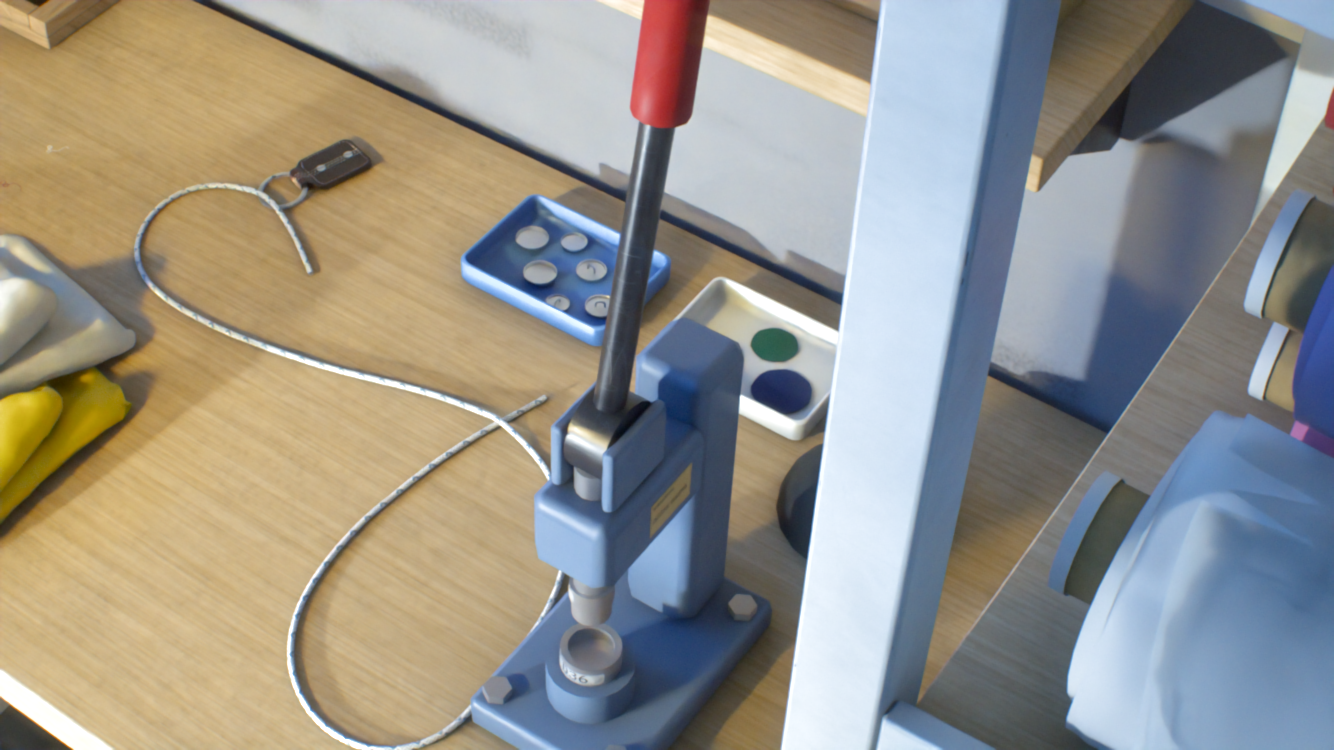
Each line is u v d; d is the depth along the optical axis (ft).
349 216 4.705
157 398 4.298
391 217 4.708
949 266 1.788
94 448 4.195
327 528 4.080
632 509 3.358
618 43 4.545
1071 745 2.338
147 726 3.735
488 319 4.496
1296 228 2.141
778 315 4.496
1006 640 2.439
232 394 4.315
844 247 4.528
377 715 3.781
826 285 4.631
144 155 4.829
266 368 4.370
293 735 3.740
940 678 2.398
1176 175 3.896
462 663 3.871
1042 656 2.424
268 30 5.229
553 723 3.700
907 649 2.212
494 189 4.786
